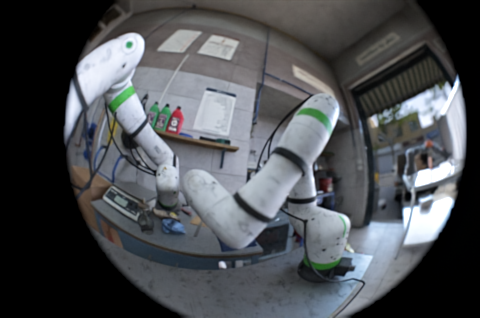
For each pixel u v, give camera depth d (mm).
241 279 148
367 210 1284
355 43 1815
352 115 2035
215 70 1029
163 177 286
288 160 243
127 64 84
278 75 1417
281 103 1602
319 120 276
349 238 988
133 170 460
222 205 202
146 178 512
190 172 237
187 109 815
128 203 197
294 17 1674
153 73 696
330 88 2064
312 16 1551
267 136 1896
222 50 1134
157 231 211
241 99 1069
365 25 1204
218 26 1260
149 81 666
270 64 1423
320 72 2116
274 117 2026
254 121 1259
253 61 1301
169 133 572
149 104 647
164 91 732
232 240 158
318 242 198
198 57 975
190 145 762
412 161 746
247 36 1446
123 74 88
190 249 212
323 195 1501
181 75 846
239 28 1447
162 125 594
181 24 960
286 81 1400
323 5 1194
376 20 881
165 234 224
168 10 866
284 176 230
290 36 2125
